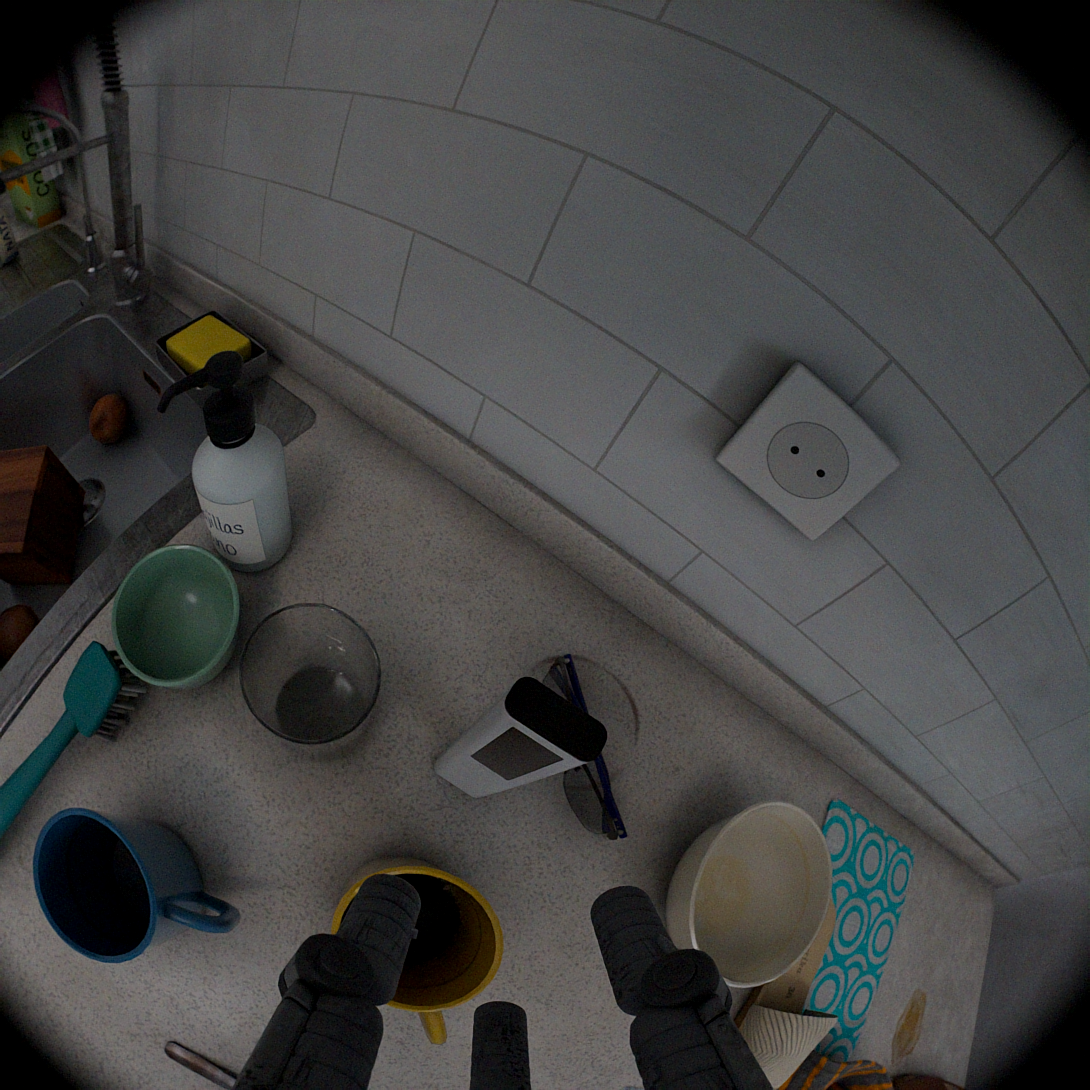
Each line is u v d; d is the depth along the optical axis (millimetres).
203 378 195
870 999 267
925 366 181
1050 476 157
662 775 356
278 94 210
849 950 301
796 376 217
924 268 147
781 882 307
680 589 388
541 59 156
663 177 190
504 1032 85
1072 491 149
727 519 322
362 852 258
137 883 175
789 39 96
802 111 124
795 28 90
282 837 243
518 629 381
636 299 251
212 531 282
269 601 320
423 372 369
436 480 428
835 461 234
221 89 211
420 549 387
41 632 220
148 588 262
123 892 166
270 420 395
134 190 350
